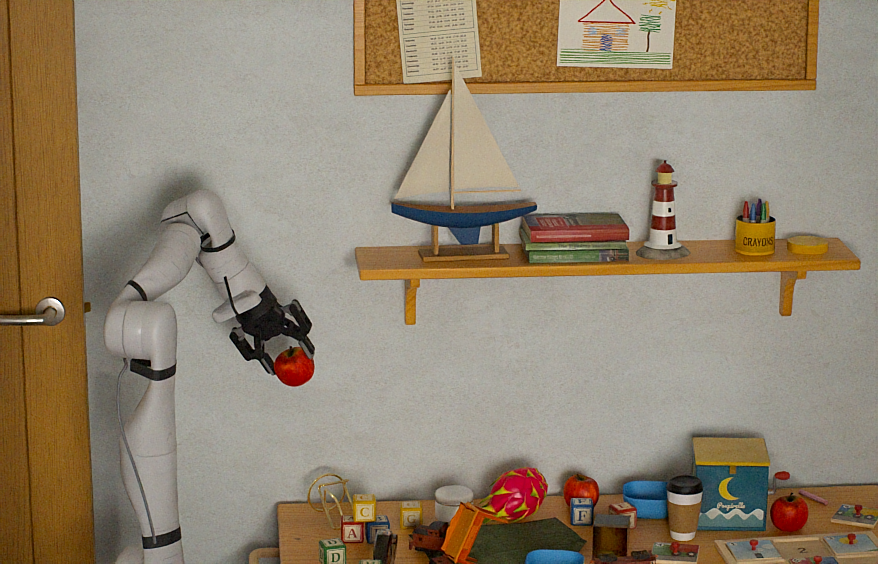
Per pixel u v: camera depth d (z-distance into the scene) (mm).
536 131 4223
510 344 4328
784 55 4213
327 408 4331
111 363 4272
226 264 3943
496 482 4247
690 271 4151
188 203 3910
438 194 4239
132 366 3704
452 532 4019
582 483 4284
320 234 4240
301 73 4157
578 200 4264
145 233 4212
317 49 4148
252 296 3921
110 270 4224
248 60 4143
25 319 3998
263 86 4158
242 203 4212
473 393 4347
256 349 4036
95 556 4220
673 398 4384
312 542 4155
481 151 4153
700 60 4202
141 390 4291
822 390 4406
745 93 4237
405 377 4327
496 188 4245
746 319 4354
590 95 4213
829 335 4377
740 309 4348
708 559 4079
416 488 4388
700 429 4406
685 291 4329
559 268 4129
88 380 4277
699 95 4231
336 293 4273
